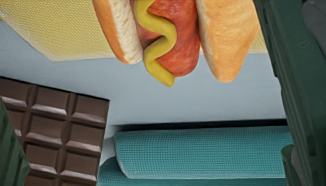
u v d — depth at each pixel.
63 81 0.458
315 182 0.079
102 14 0.266
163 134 0.495
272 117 0.466
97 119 0.469
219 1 0.241
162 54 0.269
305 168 0.087
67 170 0.453
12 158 0.150
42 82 0.465
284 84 0.094
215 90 0.439
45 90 0.466
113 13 0.261
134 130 0.525
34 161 0.450
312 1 0.093
